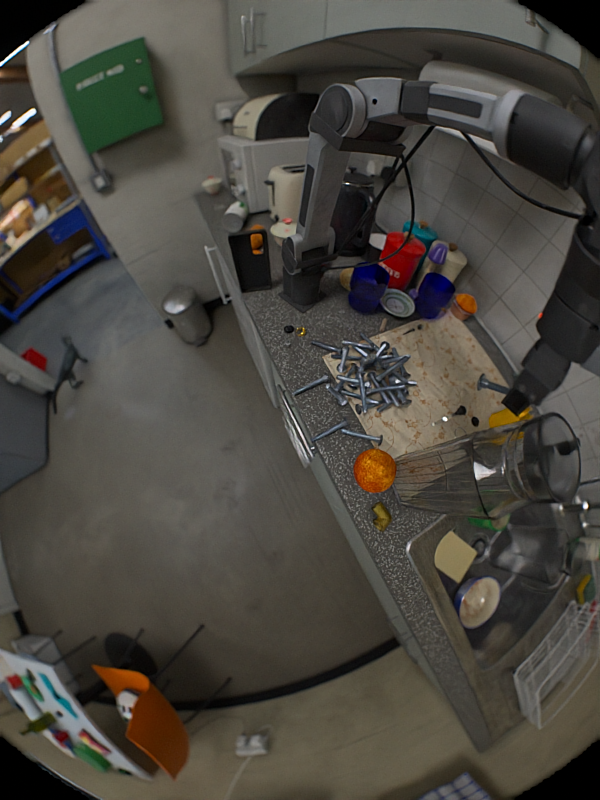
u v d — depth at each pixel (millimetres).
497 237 352
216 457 1237
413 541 323
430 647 240
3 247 1005
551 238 235
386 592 557
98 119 248
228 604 925
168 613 864
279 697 620
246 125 456
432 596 281
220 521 1105
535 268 305
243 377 1430
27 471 1003
